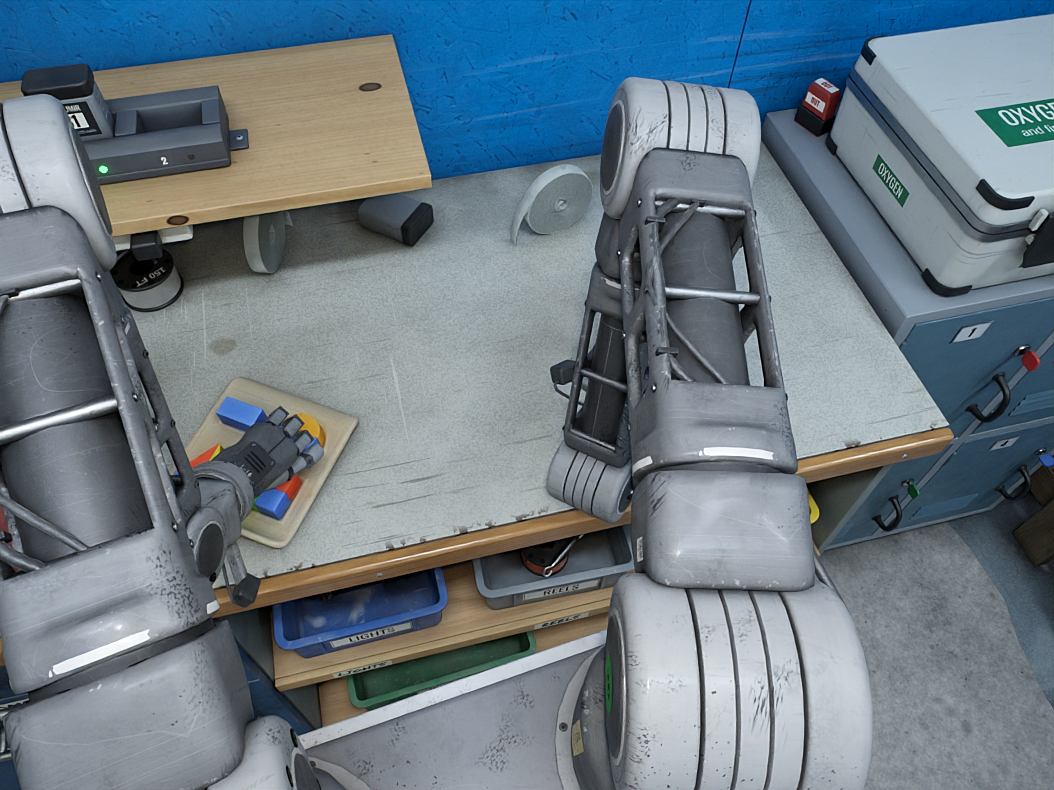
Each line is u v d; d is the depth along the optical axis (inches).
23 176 15.56
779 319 42.84
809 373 40.77
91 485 14.64
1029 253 38.92
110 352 15.23
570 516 35.94
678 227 19.71
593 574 47.34
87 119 32.39
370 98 37.62
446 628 49.51
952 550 74.03
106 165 33.08
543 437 38.36
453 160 48.34
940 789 62.36
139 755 13.04
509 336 41.94
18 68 37.78
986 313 42.97
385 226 45.21
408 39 41.38
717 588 15.73
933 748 64.08
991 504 71.26
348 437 37.49
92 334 16.18
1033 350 48.02
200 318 42.40
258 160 34.94
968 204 38.40
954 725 65.12
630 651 14.83
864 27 47.83
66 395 15.06
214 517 25.82
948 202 39.52
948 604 71.02
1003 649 68.76
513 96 45.72
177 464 24.17
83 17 36.66
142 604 13.62
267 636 48.03
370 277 44.25
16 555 13.69
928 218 41.34
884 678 67.22
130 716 13.06
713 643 14.76
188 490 24.50
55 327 15.49
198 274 44.23
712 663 14.54
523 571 51.56
